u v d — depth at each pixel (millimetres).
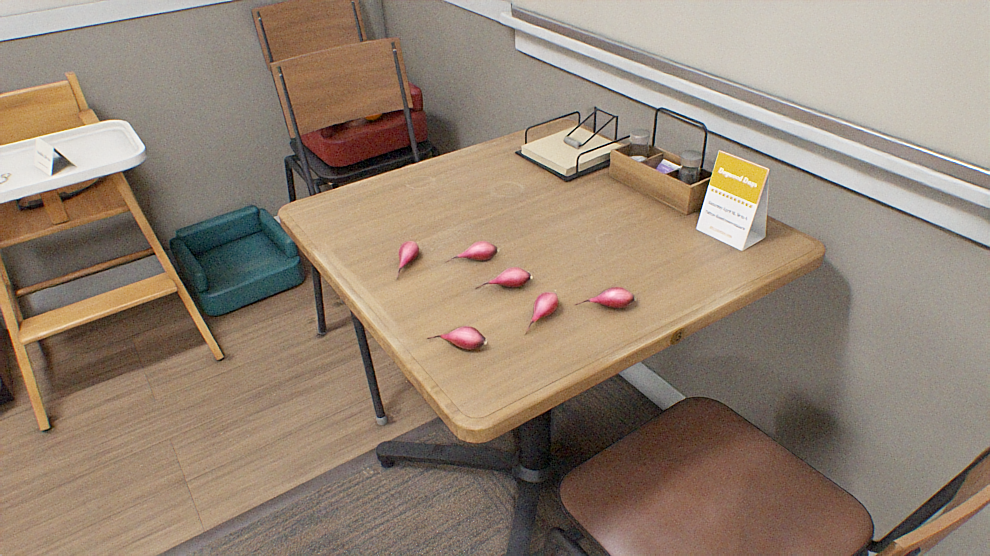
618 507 1158
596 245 1283
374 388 1909
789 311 1467
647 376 1971
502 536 1661
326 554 1642
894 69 1079
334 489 1792
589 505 1170
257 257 2507
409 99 2063
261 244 2577
